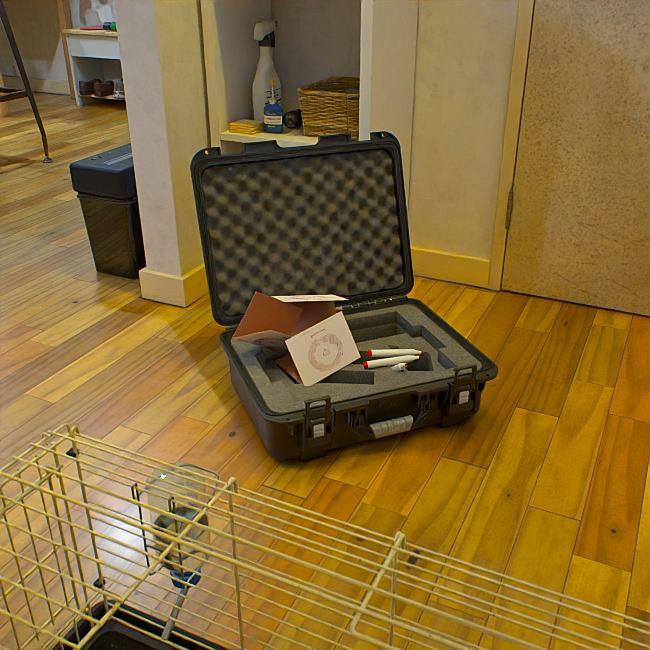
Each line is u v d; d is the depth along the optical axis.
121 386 1.680
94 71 4.679
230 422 1.551
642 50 1.713
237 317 1.655
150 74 1.779
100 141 3.789
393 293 1.783
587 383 1.682
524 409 1.589
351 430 1.434
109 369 1.748
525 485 1.366
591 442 1.483
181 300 2.031
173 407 1.602
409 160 2.070
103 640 0.861
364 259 1.755
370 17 1.653
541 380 1.694
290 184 1.675
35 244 2.483
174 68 1.808
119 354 1.812
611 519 1.284
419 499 1.333
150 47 1.747
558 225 1.972
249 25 1.984
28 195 2.973
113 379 1.707
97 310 2.031
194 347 1.841
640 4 1.676
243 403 1.566
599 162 1.859
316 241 1.713
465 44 1.894
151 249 2.020
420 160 2.080
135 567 1.190
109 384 1.688
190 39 1.842
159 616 1.103
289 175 1.664
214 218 1.616
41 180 3.162
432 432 1.516
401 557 1.207
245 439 1.497
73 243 2.490
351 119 1.840
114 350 1.830
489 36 1.860
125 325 1.950
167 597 1.135
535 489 1.356
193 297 2.060
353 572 1.179
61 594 1.142
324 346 1.542
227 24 1.892
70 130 4.019
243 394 1.546
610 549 1.221
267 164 1.648
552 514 1.296
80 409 1.597
